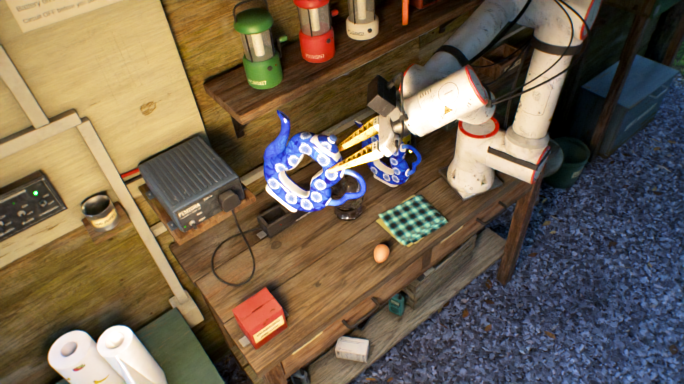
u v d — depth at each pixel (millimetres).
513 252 2073
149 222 1427
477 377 1970
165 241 1513
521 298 2202
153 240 1391
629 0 2160
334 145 1025
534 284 2252
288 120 1034
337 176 1049
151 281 1572
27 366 1440
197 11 1186
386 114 915
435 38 1798
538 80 1236
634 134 2812
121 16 1035
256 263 1432
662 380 1925
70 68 1027
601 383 1921
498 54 2026
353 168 1679
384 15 1458
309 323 1285
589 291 2198
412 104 919
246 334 1230
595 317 2111
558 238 2425
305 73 1273
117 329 1257
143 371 1287
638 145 2829
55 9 952
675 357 1969
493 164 1426
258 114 1195
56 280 1348
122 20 1041
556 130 2829
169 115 1233
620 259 2303
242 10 1257
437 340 2118
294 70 1287
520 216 1924
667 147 2794
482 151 1425
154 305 1631
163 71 1160
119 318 1565
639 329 2060
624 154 2774
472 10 1796
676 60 3367
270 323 1216
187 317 1605
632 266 2274
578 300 2187
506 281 2231
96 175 1196
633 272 2256
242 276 1404
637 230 2418
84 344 1245
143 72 1131
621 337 2044
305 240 1477
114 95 1117
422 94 913
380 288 1435
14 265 1240
